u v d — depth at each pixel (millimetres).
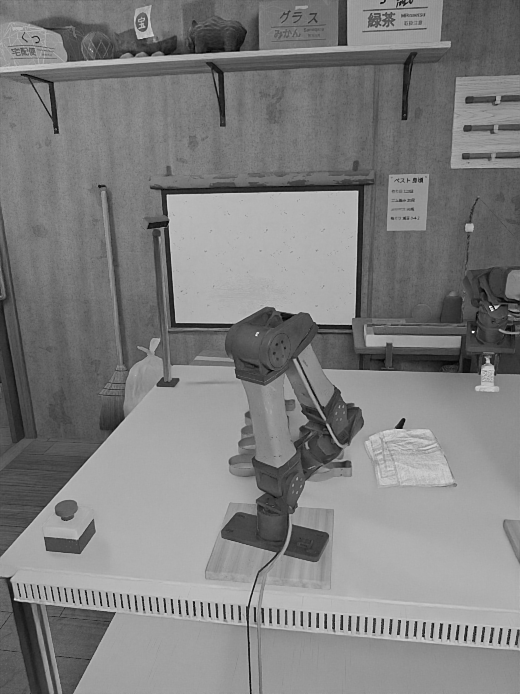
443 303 2417
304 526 1034
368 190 2440
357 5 1978
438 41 1979
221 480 1232
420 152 2365
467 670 1289
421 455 1247
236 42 2118
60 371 2912
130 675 1301
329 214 2484
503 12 2166
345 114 2358
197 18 2318
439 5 1943
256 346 830
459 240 2453
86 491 1200
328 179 2389
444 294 2533
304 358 928
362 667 1308
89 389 2922
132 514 1114
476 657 1323
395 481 1185
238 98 2394
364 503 1131
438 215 2433
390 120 2342
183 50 2363
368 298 2581
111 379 2841
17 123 2549
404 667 1303
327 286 2583
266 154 2449
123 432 1475
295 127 2400
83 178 2587
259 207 2515
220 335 2735
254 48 2325
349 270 2548
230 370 1922
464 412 1541
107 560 981
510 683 1250
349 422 1066
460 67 2246
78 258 2710
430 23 1963
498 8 2164
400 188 2417
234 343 858
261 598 860
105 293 2747
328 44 2048
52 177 2605
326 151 2413
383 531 1041
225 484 1215
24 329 2865
